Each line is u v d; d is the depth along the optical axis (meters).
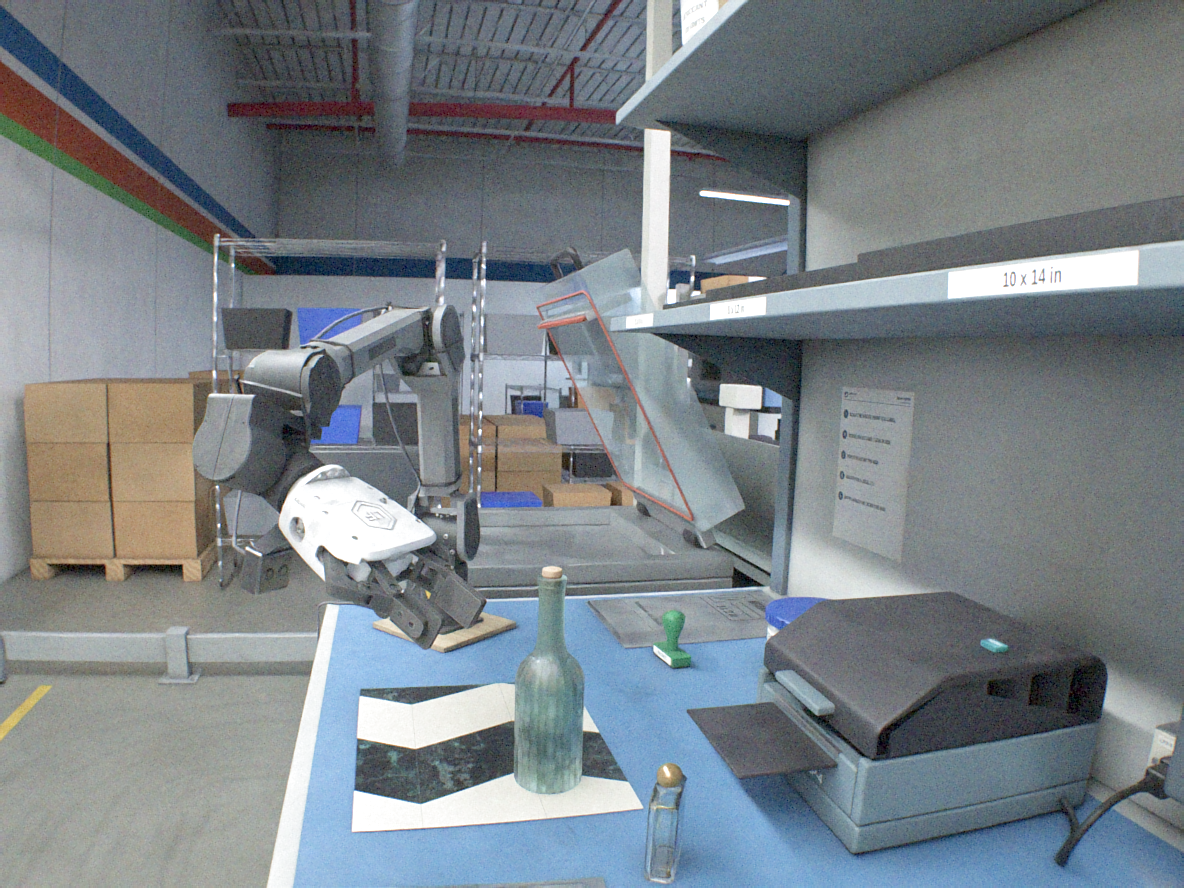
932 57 0.804
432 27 9.459
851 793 0.561
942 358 0.895
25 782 2.030
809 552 1.205
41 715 2.459
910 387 0.958
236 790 2.144
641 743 0.754
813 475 1.196
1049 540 0.729
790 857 0.561
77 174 4.818
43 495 3.980
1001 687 0.560
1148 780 0.502
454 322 0.946
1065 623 0.703
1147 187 0.601
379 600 0.587
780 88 0.956
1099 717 0.588
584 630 1.084
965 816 0.571
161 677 2.873
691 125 1.138
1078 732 0.585
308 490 0.629
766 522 1.554
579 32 9.541
